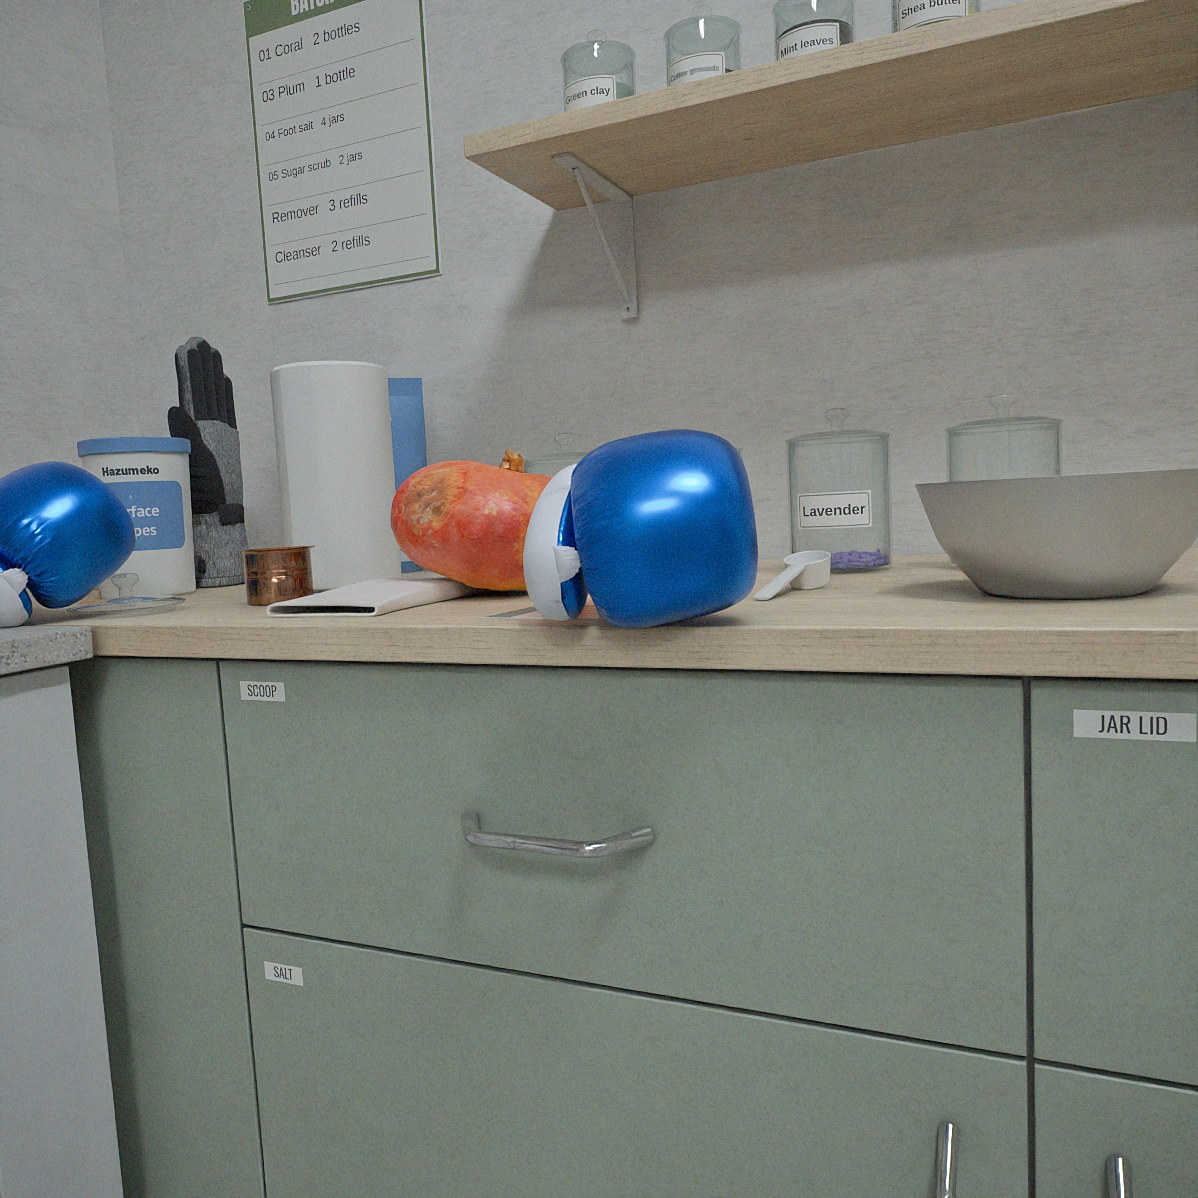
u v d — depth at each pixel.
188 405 1.123
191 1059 0.788
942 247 1.044
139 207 1.504
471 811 0.647
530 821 0.632
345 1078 0.722
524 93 1.222
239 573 1.176
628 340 1.201
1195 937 0.482
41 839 0.726
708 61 0.976
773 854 0.567
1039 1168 0.524
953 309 1.046
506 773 0.636
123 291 1.528
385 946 0.693
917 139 1.025
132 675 0.769
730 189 1.130
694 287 1.160
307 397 0.956
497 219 1.256
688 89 0.906
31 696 0.720
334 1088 0.728
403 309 1.329
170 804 0.767
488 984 0.660
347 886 0.702
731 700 0.567
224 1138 0.783
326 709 0.692
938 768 0.523
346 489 0.968
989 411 1.042
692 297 1.162
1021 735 0.505
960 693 0.515
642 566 0.517
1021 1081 0.523
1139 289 0.974
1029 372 1.022
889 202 1.061
